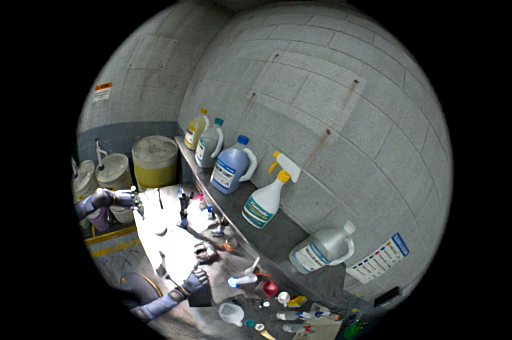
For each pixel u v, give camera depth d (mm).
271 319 327
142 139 858
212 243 685
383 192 295
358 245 362
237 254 704
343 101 334
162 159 889
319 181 453
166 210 666
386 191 286
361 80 257
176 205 753
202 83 806
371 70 206
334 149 397
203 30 493
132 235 714
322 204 454
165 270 350
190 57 723
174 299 173
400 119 197
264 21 359
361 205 357
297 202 518
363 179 345
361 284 314
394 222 254
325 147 415
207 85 763
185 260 484
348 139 358
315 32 259
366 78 239
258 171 609
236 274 571
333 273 328
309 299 511
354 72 261
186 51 621
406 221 207
